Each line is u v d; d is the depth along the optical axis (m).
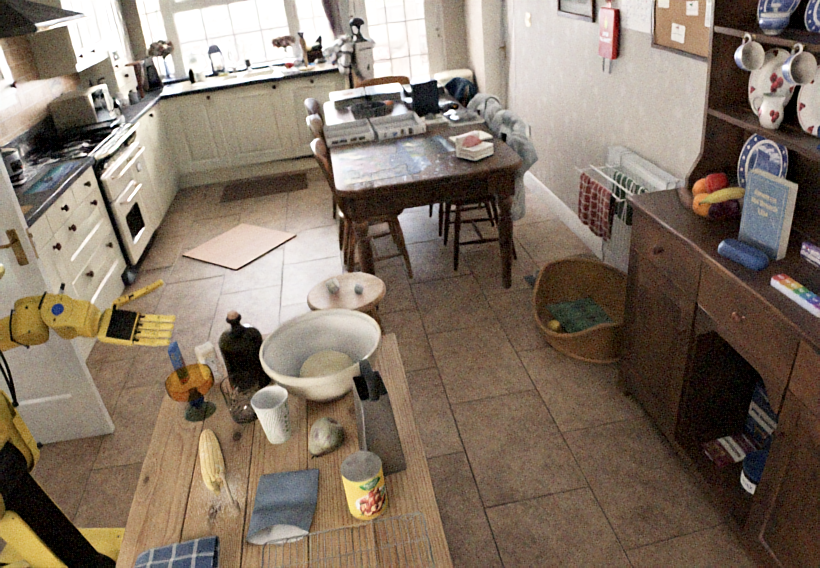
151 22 7.338
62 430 2.648
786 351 1.462
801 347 1.400
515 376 2.738
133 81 5.475
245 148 5.665
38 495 1.352
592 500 2.093
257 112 5.524
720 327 1.758
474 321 3.176
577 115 3.635
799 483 1.466
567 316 2.987
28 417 2.588
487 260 3.770
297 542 1.076
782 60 1.788
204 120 5.487
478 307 3.293
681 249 1.904
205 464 1.216
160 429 1.394
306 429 1.338
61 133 4.188
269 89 5.442
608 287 3.085
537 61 4.144
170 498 1.201
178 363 1.505
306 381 1.274
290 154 5.754
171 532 1.123
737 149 2.110
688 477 2.121
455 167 3.057
